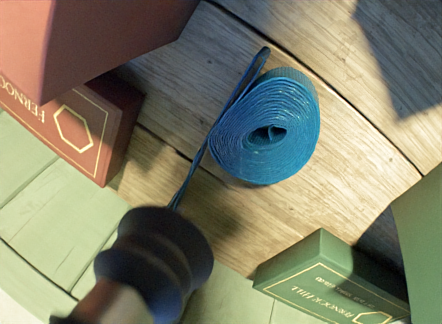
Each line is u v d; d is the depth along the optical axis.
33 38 0.090
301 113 0.140
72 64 0.079
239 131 0.160
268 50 0.142
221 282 0.302
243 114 0.152
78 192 0.277
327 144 0.176
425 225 0.138
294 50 0.147
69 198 0.267
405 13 0.112
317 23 0.133
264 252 0.272
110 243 0.262
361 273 0.206
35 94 0.077
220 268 0.314
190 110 0.196
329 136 0.172
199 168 0.230
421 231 0.138
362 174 0.180
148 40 0.124
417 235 0.140
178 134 0.214
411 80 0.131
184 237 0.050
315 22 0.134
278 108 0.143
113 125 0.186
